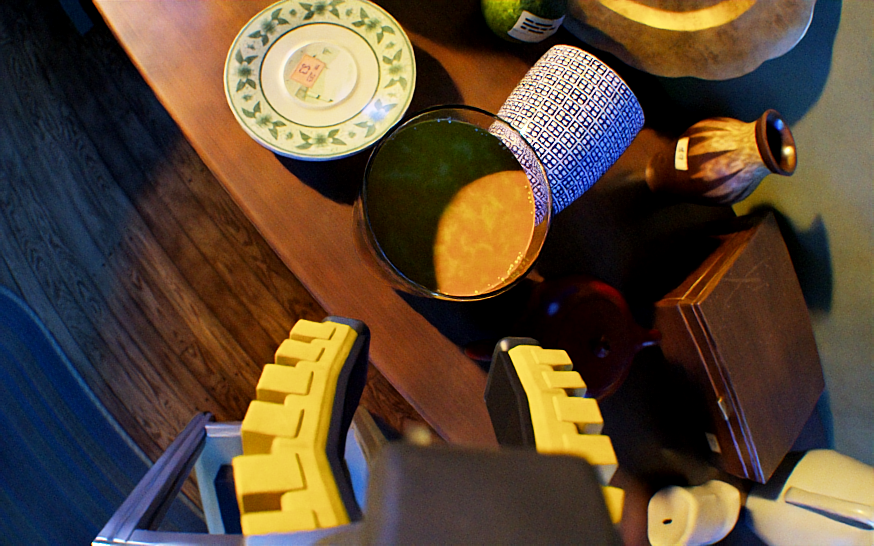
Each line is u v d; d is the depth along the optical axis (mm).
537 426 103
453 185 227
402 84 341
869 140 265
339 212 351
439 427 360
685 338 359
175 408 1001
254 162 338
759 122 283
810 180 357
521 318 341
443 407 362
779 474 415
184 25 326
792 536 346
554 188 288
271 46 325
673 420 418
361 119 337
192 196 1043
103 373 957
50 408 901
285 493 76
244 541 62
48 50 933
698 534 341
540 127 279
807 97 304
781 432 350
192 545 395
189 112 326
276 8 320
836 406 482
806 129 327
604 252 405
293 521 69
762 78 337
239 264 1064
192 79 327
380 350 353
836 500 286
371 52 345
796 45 279
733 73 321
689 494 363
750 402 336
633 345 342
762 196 430
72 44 956
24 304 899
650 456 409
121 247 990
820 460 372
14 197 904
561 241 395
